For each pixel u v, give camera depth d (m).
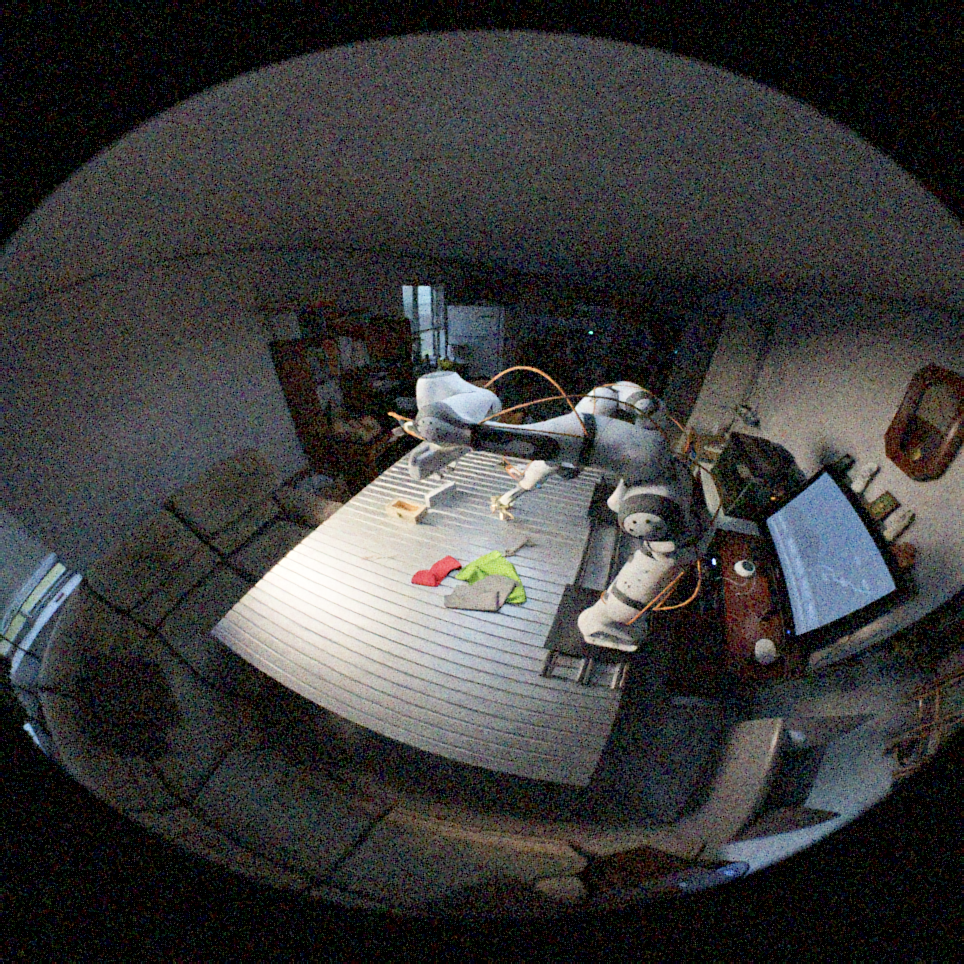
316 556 1.139
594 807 0.643
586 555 1.163
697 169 0.336
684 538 0.489
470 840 0.402
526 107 0.185
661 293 4.604
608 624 0.779
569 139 0.319
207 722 0.639
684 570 0.520
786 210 0.371
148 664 0.735
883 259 0.300
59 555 0.648
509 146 0.384
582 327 5.633
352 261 1.955
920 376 0.502
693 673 1.145
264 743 0.796
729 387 2.597
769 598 1.163
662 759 0.859
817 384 1.421
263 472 1.666
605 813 0.595
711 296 3.743
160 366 1.080
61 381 0.567
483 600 0.997
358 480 2.356
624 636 0.785
